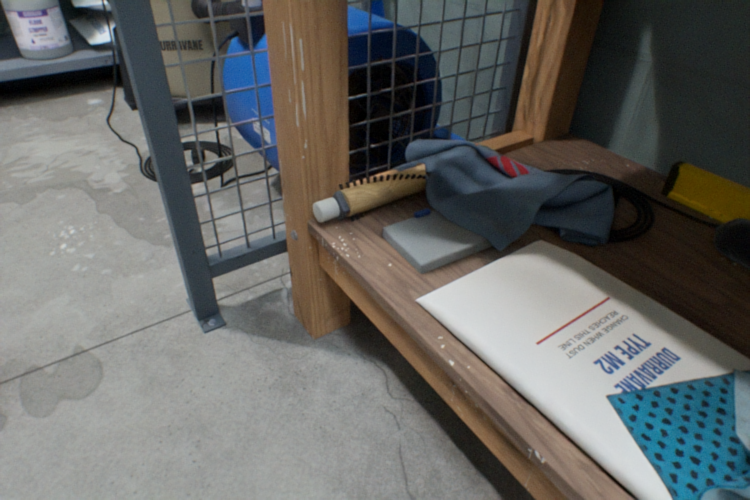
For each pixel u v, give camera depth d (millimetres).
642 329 524
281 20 579
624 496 413
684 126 828
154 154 701
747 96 741
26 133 1494
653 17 813
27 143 1442
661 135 863
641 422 435
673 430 429
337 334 883
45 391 778
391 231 674
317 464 692
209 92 1513
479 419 536
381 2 1041
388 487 669
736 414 440
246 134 1107
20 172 1311
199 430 730
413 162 846
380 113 987
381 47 917
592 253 672
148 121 672
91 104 1676
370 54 830
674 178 771
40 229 1114
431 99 1049
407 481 676
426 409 765
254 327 893
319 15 576
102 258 1037
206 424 738
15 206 1184
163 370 814
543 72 895
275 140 952
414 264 635
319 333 869
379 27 897
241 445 713
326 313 852
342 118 667
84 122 1563
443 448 715
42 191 1239
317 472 683
